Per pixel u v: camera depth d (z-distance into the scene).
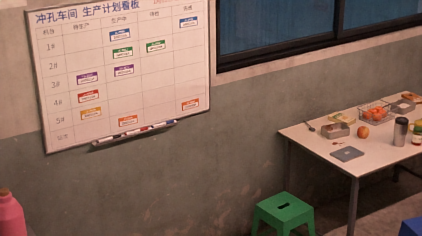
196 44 3.320
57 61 2.914
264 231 3.814
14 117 2.912
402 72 4.412
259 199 4.057
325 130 3.770
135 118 3.266
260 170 3.964
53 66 2.912
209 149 3.659
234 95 3.617
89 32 2.952
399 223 4.213
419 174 4.505
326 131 3.761
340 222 4.231
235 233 4.047
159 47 3.191
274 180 4.072
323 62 3.930
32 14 2.768
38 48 2.840
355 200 3.489
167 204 3.632
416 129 3.641
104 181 3.326
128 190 3.437
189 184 3.671
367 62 4.164
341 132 3.769
